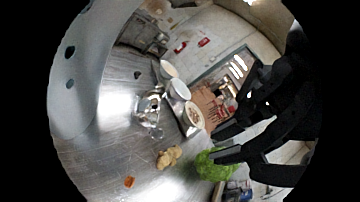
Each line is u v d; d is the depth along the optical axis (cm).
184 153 24.4
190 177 19.5
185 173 19.4
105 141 10.1
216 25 156.9
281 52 78.7
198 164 21.4
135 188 8.4
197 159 22.3
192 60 199.6
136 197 6.9
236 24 130.1
